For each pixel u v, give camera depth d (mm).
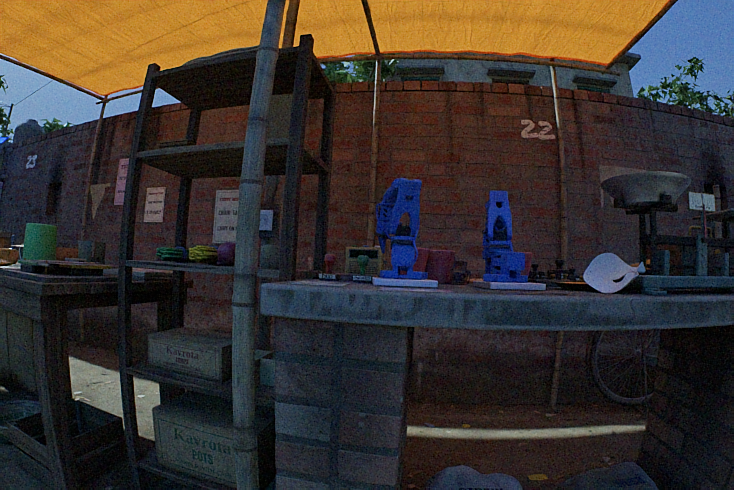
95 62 2184
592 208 2170
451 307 601
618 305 546
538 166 2253
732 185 1930
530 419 1913
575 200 2193
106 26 1733
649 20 1454
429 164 2386
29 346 1557
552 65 2156
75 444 961
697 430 763
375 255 1207
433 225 2356
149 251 2744
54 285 837
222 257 1061
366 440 642
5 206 3268
